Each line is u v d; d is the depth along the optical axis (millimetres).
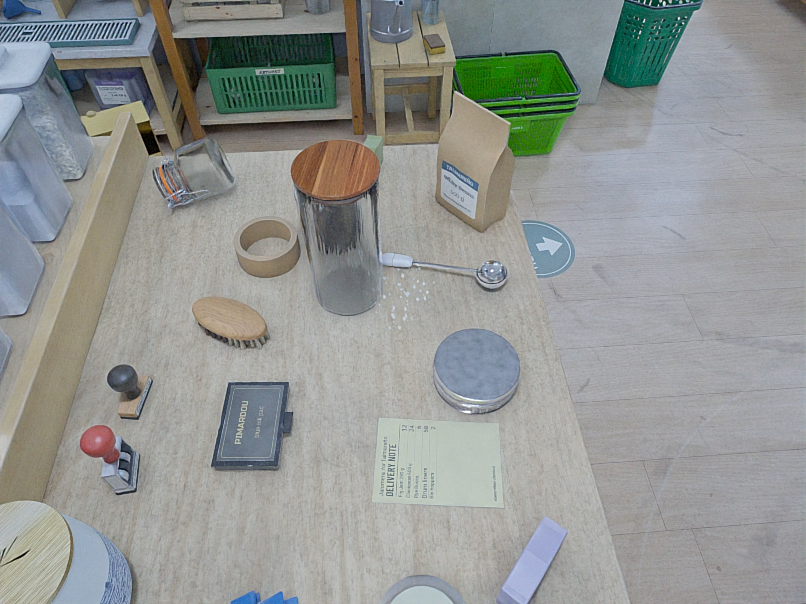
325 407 743
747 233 2184
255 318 781
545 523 607
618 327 1914
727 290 2013
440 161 910
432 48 2069
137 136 1006
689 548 1485
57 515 506
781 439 1671
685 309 1961
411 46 2120
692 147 2505
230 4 2270
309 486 680
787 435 1678
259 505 666
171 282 871
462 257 904
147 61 2165
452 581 617
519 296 857
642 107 2688
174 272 883
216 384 763
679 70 2886
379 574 621
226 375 772
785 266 2082
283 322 826
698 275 2055
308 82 2606
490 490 676
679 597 1415
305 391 757
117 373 696
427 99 2623
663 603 1406
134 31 2153
